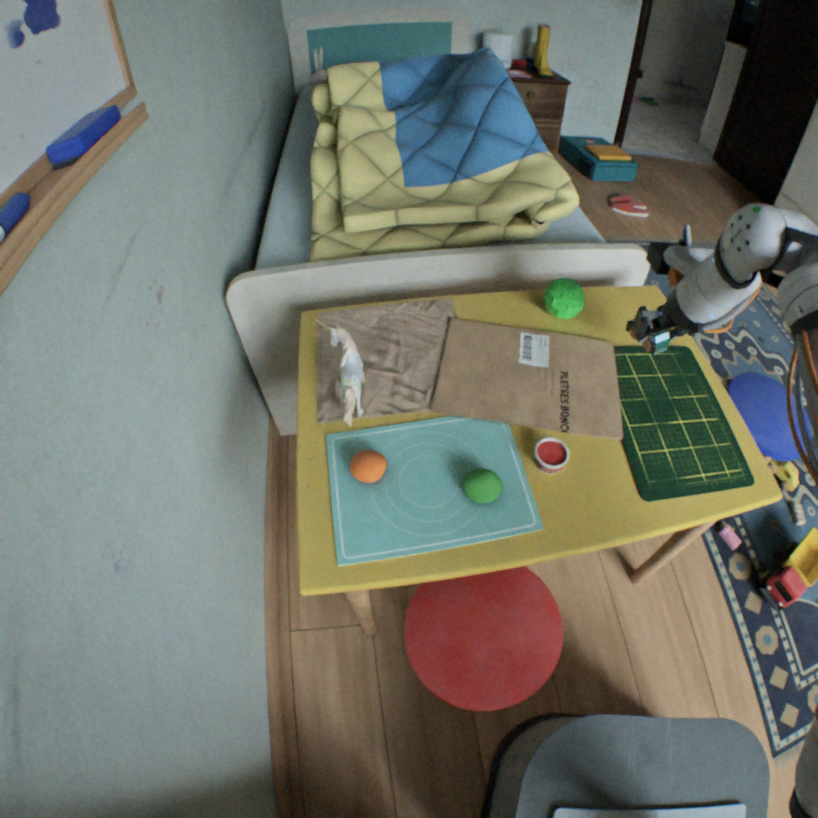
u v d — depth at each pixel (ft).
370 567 1.813
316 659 3.060
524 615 2.354
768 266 1.241
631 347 2.551
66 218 1.224
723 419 2.235
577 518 1.933
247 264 3.741
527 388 2.347
